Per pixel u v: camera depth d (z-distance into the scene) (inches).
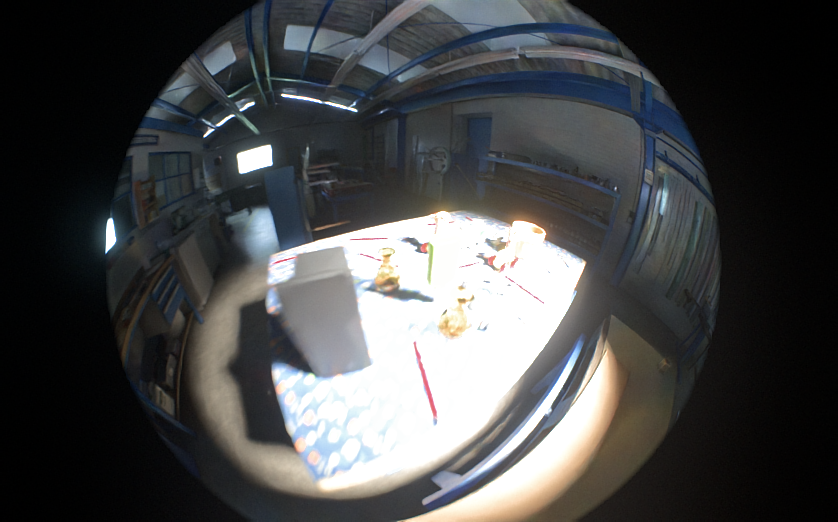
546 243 34.17
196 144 54.47
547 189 82.97
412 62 87.25
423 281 22.73
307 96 171.09
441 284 17.54
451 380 12.33
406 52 77.48
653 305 47.30
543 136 88.75
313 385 11.13
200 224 58.18
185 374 23.02
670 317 32.02
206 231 65.35
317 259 10.49
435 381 12.30
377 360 13.73
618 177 56.58
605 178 64.89
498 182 108.52
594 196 75.80
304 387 10.82
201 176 69.69
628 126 33.64
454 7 24.78
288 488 11.99
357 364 12.11
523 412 32.44
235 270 80.09
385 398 11.03
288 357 12.78
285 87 131.35
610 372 14.64
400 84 108.33
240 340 44.98
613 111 37.08
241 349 42.19
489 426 31.01
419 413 10.14
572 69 34.91
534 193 93.21
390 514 12.04
